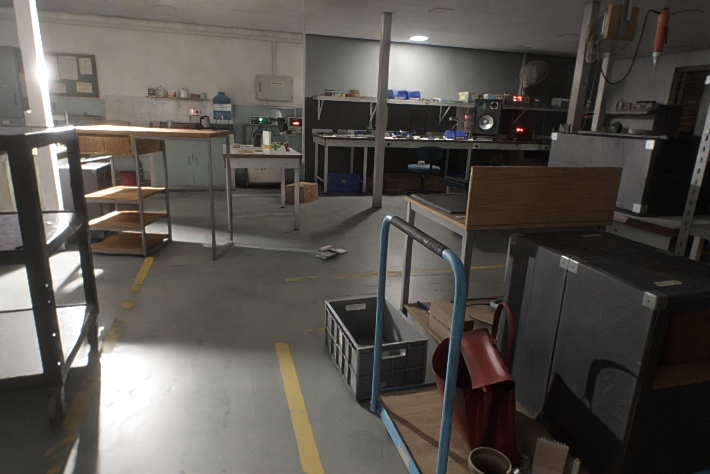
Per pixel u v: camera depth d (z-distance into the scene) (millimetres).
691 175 1888
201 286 3030
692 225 1640
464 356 1492
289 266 3490
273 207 5589
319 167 7416
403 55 7307
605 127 8512
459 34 6371
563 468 1344
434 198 2147
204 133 3295
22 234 1495
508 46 7240
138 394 1873
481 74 7770
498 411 1353
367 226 4832
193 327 2462
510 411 1296
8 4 5583
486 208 1670
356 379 1850
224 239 4139
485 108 7156
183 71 6485
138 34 6210
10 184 3596
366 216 5302
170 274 3224
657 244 1735
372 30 6334
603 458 1273
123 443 1599
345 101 7245
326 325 2286
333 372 2088
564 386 1411
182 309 2675
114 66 6232
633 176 1886
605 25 1973
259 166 4278
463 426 1336
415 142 6825
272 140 7090
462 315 992
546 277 1472
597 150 2062
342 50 7021
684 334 1438
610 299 1228
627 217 1846
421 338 1952
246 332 2430
